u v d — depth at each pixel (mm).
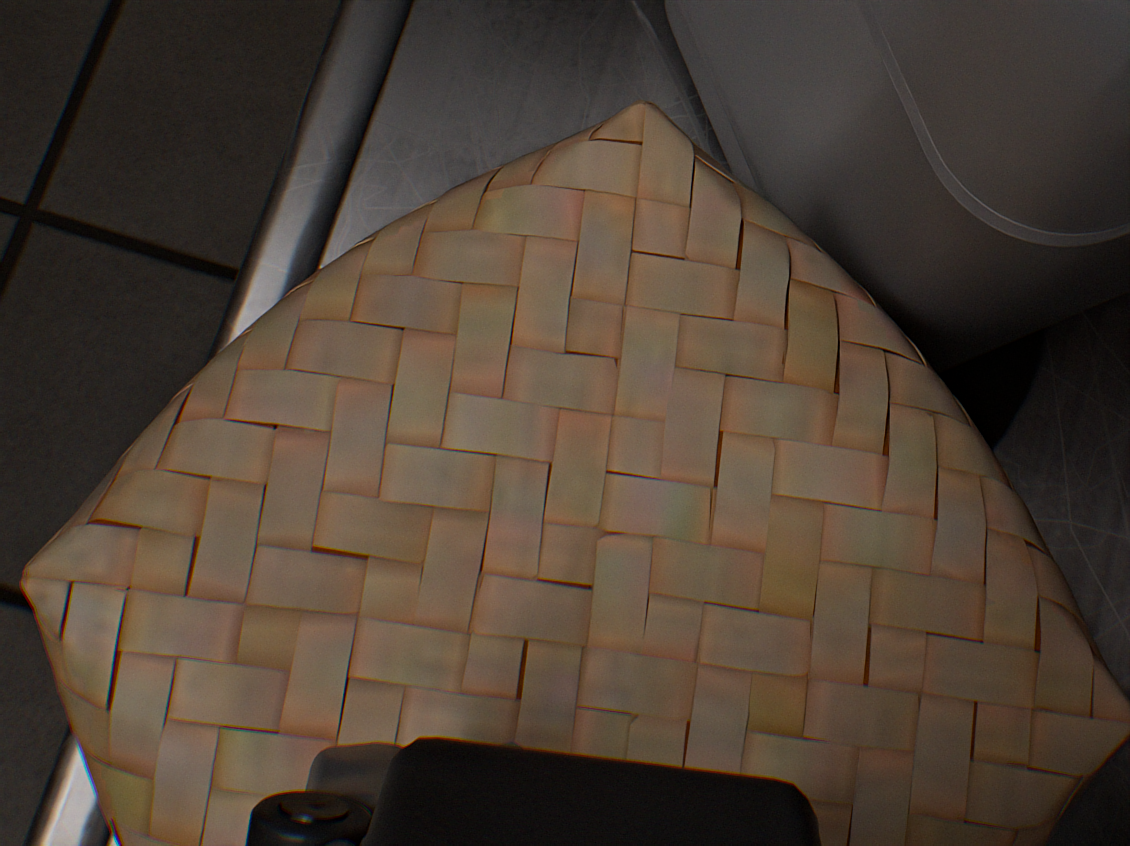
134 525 295
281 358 307
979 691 303
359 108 421
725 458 308
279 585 295
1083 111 238
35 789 1190
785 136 360
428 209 320
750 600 303
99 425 1253
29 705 1203
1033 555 315
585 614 300
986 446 323
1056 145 249
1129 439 423
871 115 303
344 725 291
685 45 414
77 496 1240
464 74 425
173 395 1264
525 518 302
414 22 427
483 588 299
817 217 359
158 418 307
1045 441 420
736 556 305
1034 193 265
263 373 306
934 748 301
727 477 307
